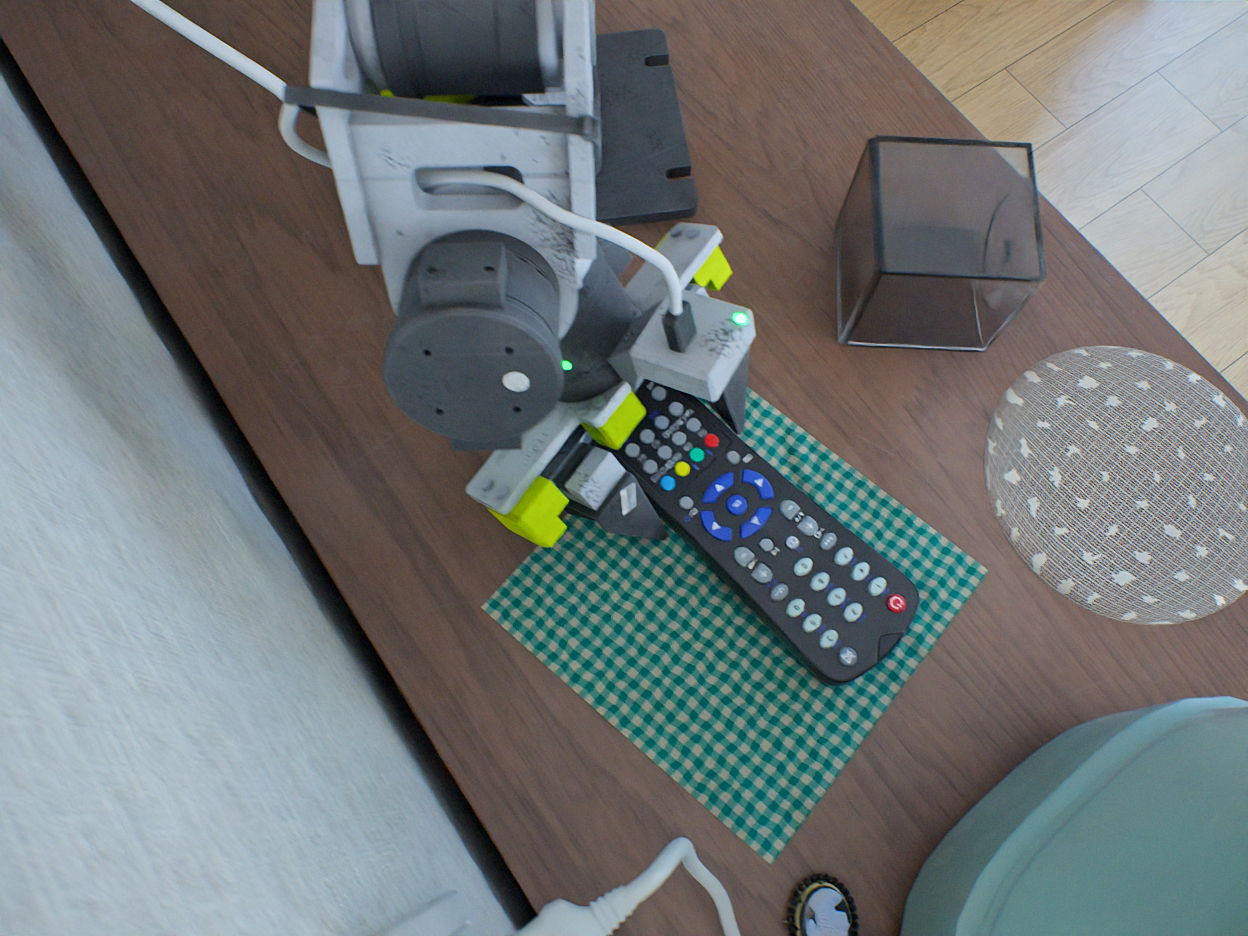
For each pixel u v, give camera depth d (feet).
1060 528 1.537
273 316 1.648
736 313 1.153
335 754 1.024
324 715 1.085
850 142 1.784
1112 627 1.484
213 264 1.681
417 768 1.417
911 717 1.435
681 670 1.451
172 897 0.516
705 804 1.387
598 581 1.496
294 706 0.989
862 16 1.886
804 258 1.699
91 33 1.849
